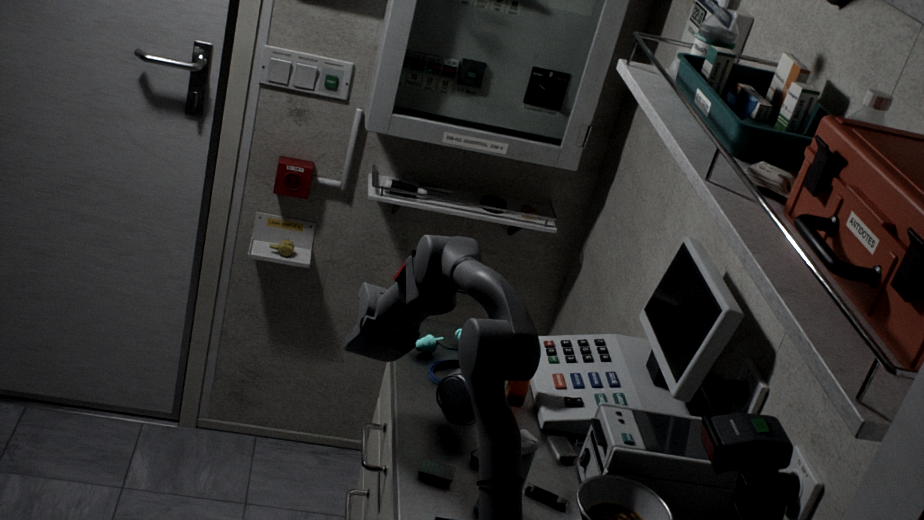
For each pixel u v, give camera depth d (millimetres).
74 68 2431
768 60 1798
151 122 2505
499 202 2601
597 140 2613
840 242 1080
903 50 1394
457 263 1262
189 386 2854
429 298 1366
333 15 2418
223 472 2789
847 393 877
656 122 1454
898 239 983
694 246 1763
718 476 1488
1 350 2770
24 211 2589
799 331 968
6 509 2499
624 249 2367
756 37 1864
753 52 1865
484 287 1183
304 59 2453
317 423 2958
